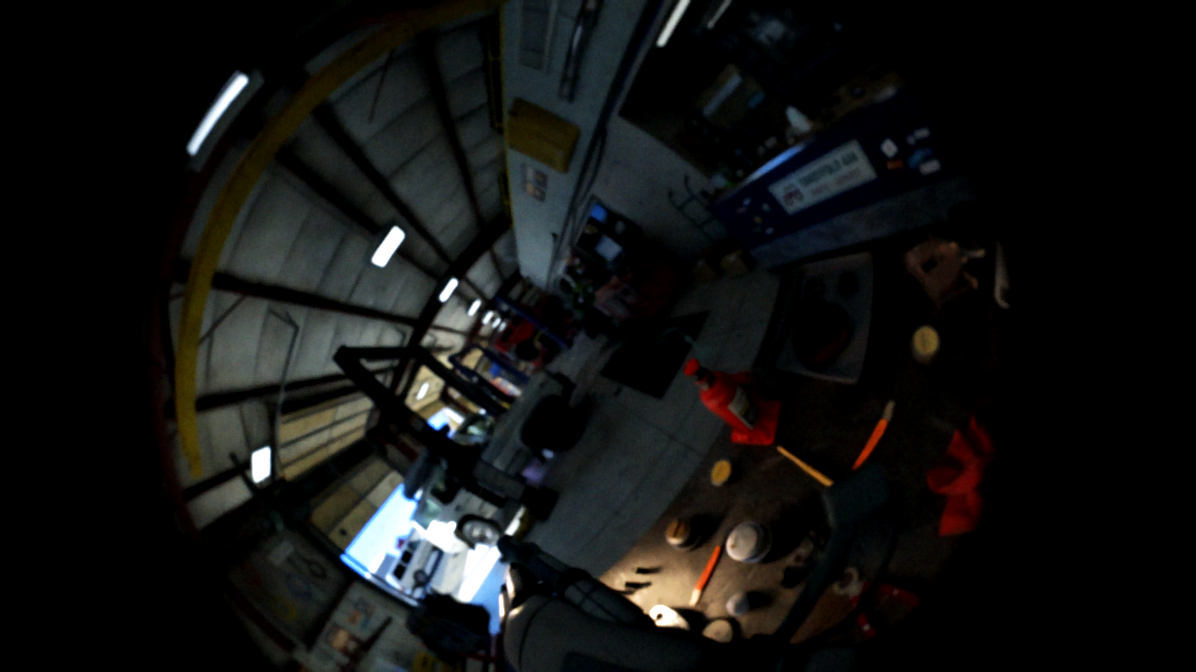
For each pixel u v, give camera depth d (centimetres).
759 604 19.4
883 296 25.2
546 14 70.8
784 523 28.6
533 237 666.6
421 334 675.7
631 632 5.2
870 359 26.4
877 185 40.9
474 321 1380.5
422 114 196.1
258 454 99.2
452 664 128.3
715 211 175.0
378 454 546.5
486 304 1380.4
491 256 971.7
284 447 192.8
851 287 35.1
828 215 90.3
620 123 194.5
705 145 205.7
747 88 114.7
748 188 129.1
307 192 130.0
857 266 34.7
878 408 21.0
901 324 19.3
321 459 324.9
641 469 213.4
